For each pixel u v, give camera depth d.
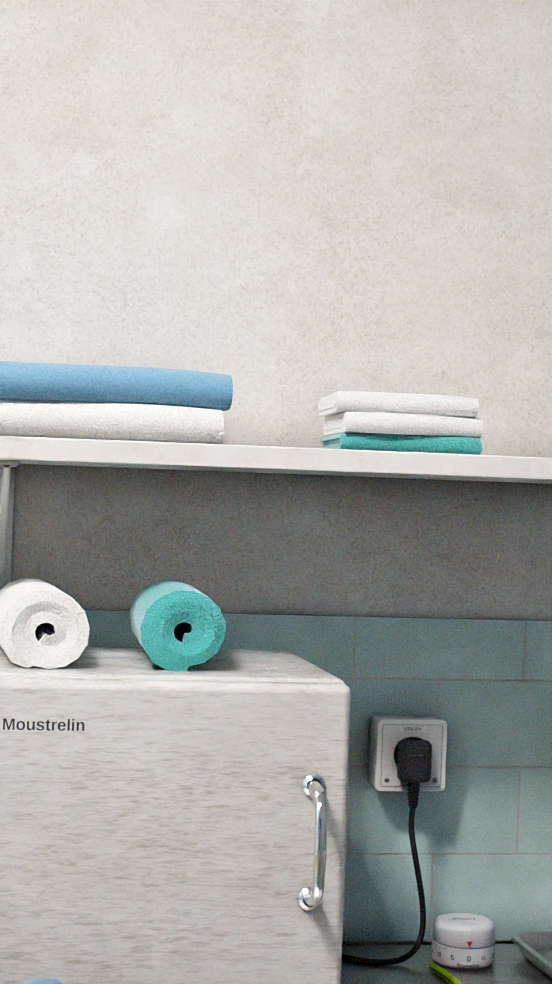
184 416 1.601
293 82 1.884
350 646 1.883
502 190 1.924
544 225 1.932
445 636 1.902
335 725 1.472
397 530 1.901
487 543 1.918
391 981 1.738
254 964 1.459
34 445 1.556
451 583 1.911
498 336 1.922
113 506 1.847
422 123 1.908
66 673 1.472
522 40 1.929
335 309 1.890
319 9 1.889
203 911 1.451
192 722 1.451
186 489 1.861
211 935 1.452
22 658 1.498
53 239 1.838
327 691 1.472
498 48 1.924
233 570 1.869
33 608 1.502
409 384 1.904
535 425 1.928
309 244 1.886
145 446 1.573
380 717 1.872
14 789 1.425
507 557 1.922
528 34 1.930
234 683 1.464
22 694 1.427
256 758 1.460
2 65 1.829
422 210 1.908
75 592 1.840
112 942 1.438
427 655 1.898
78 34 1.844
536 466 1.636
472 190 1.918
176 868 1.448
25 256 1.833
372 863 1.886
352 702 1.884
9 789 1.424
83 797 1.435
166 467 1.710
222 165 1.870
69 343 1.840
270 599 1.876
